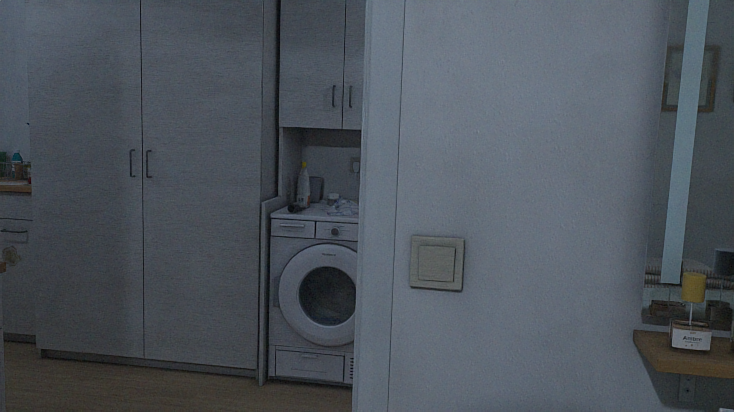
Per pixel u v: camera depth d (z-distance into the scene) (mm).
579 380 954
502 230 945
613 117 900
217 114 2960
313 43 3044
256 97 2920
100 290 3170
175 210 3053
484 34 915
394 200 966
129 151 3054
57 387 2957
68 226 3155
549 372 960
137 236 3102
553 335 952
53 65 3063
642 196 907
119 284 3149
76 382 3017
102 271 3156
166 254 3089
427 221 962
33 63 3078
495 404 979
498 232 946
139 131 3033
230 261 3039
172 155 3021
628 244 918
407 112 946
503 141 929
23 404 2778
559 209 928
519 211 937
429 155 949
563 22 896
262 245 2956
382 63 944
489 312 963
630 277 923
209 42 2924
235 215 3007
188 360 3139
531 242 940
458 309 970
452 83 931
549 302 947
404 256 974
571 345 949
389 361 999
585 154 913
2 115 3797
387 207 969
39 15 3043
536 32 903
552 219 931
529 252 942
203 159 2998
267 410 2792
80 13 3008
